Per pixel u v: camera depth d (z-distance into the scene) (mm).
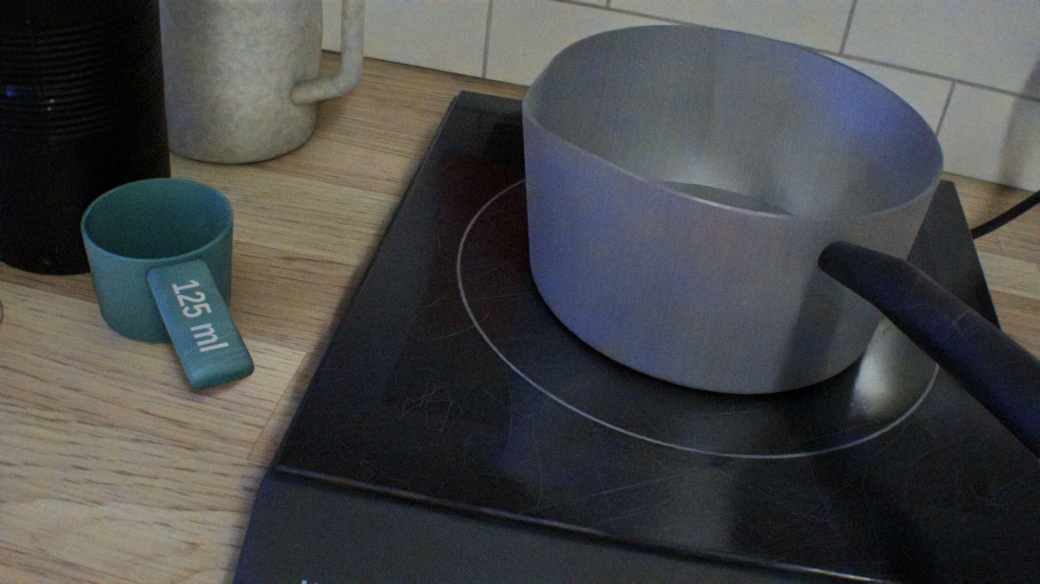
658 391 397
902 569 339
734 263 359
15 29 429
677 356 388
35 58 438
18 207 482
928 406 407
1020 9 624
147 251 508
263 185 587
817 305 373
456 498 344
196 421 438
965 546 349
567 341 415
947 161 690
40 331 469
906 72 662
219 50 553
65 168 472
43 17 429
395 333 407
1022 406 265
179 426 434
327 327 496
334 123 652
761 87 481
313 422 364
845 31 656
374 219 573
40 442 416
